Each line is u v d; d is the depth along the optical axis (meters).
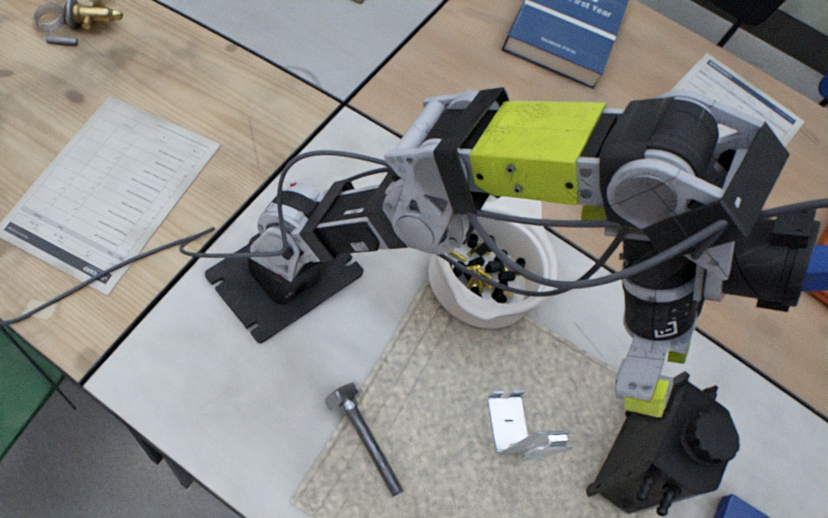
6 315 0.787
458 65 0.943
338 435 0.733
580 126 0.379
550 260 0.743
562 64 0.926
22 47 0.951
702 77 0.949
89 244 0.821
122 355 0.769
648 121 0.343
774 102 0.935
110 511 1.424
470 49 0.956
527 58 0.949
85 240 0.823
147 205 0.842
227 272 0.799
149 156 0.871
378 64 0.940
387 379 0.757
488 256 0.813
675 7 2.039
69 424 1.493
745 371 0.770
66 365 0.764
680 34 0.985
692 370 0.769
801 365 0.773
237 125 0.893
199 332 0.780
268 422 0.742
